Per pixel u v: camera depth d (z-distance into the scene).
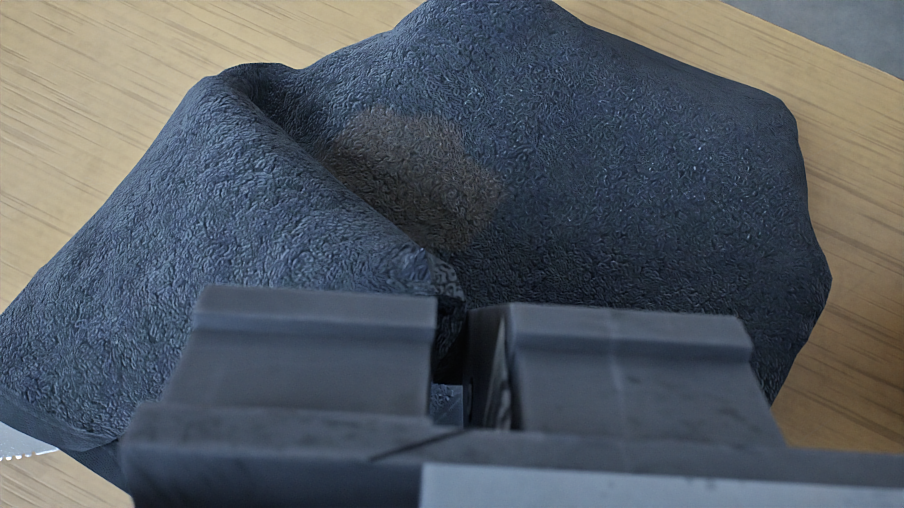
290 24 0.252
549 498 0.058
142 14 0.250
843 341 0.229
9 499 0.200
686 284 0.204
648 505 0.058
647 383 0.075
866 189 0.246
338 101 0.216
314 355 0.075
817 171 0.247
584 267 0.207
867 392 0.224
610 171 0.213
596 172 0.213
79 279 0.193
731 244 0.208
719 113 0.222
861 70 0.261
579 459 0.062
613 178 0.213
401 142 0.208
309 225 0.169
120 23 0.248
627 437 0.069
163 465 0.061
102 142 0.234
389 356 0.075
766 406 0.073
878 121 0.255
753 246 0.207
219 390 0.070
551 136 0.213
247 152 0.185
